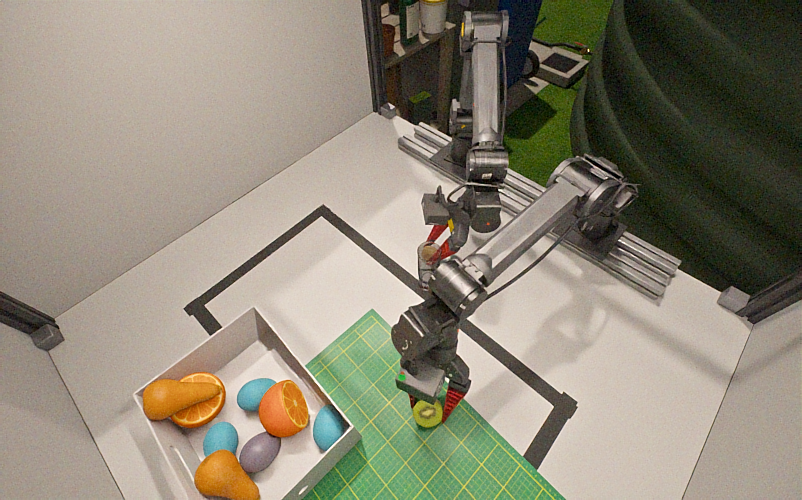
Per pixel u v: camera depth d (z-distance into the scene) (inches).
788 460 19.51
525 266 36.33
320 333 32.88
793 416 21.22
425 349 21.05
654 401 28.87
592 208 23.03
